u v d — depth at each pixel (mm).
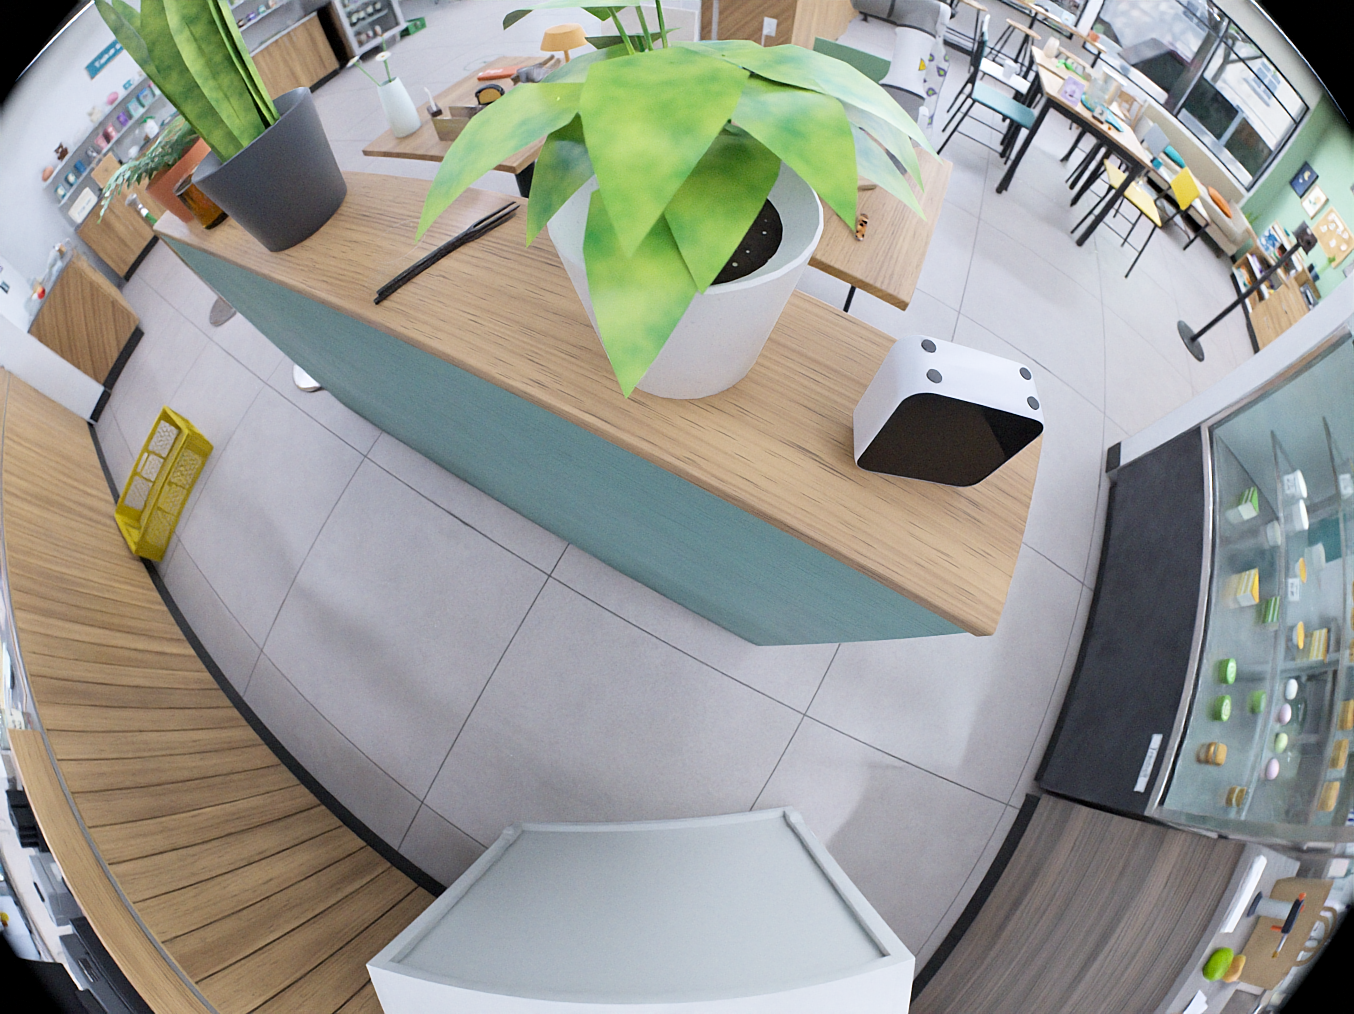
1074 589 1265
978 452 260
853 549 300
